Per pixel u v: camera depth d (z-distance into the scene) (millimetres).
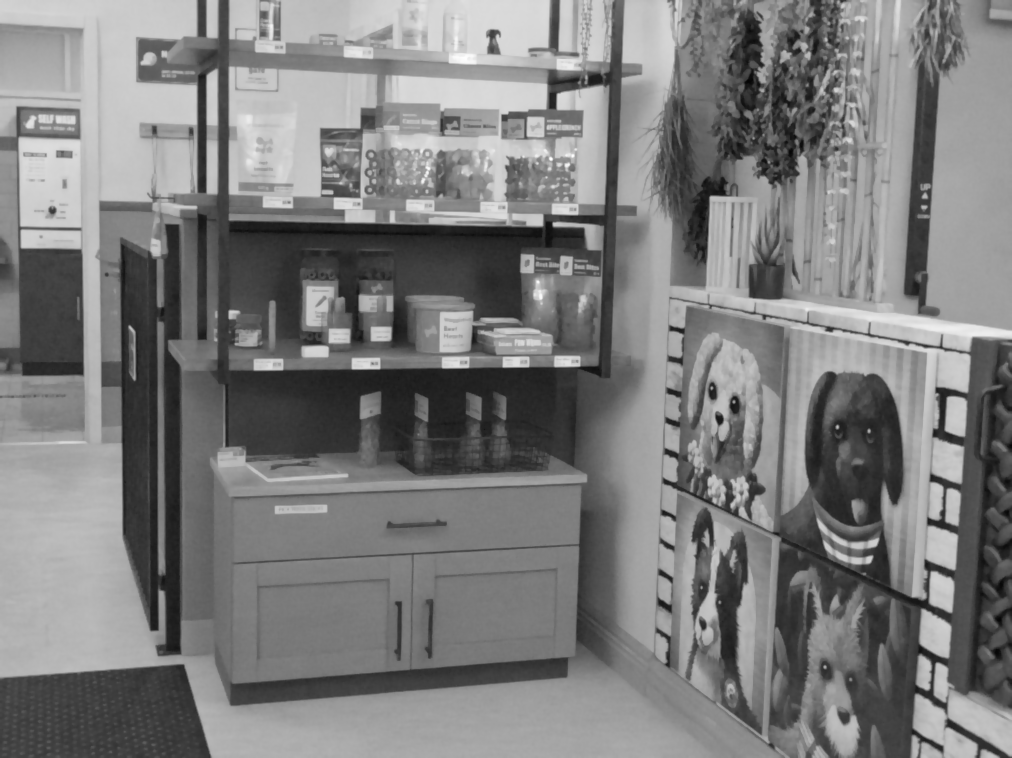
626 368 3864
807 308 2947
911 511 2560
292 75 7200
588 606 4145
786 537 2994
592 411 4109
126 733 3374
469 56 3447
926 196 3747
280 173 3432
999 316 3912
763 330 3077
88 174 6943
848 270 3007
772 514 3051
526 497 3697
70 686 3678
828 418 2827
